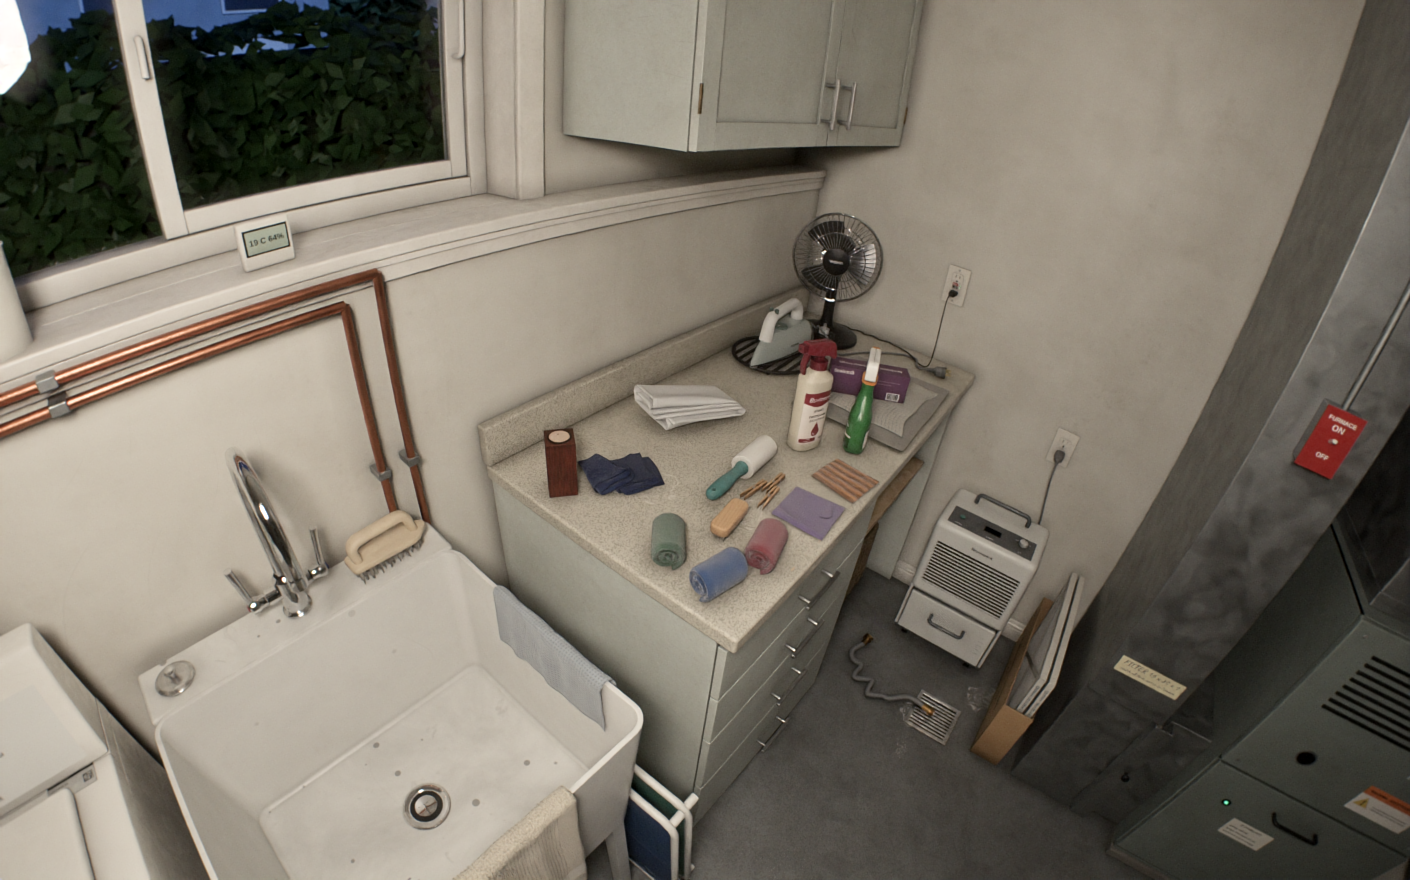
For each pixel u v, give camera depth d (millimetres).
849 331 1865
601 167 1247
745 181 1485
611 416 1372
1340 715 822
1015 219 1495
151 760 690
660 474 1200
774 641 1127
